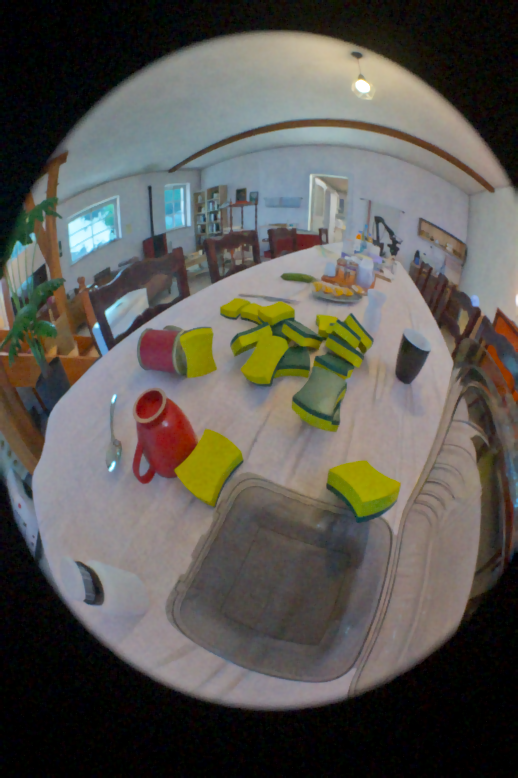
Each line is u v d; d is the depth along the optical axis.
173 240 4.284
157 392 0.237
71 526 0.109
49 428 0.210
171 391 0.367
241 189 3.732
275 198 3.488
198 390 0.373
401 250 2.770
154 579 0.126
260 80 0.593
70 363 0.955
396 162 1.797
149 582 0.119
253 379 0.363
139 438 0.208
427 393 0.367
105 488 0.196
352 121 1.188
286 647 0.081
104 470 0.218
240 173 3.494
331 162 2.509
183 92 0.511
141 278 0.586
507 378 0.594
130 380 0.382
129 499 0.199
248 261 4.586
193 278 3.662
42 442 0.611
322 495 0.237
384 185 2.250
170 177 3.169
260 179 3.408
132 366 0.413
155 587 0.117
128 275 0.531
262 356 0.374
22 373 0.396
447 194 1.472
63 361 0.874
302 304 0.675
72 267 1.924
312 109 1.146
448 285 2.167
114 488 0.202
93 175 1.078
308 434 0.311
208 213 4.297
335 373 0.342
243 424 0.323
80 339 1.459
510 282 0.610
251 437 0.305
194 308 0.622
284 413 0.341
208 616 0.107
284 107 1.174
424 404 0.344
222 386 0.384
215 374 0.408
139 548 0.151
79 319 2.246
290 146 2.629
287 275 0.852
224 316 0.587
